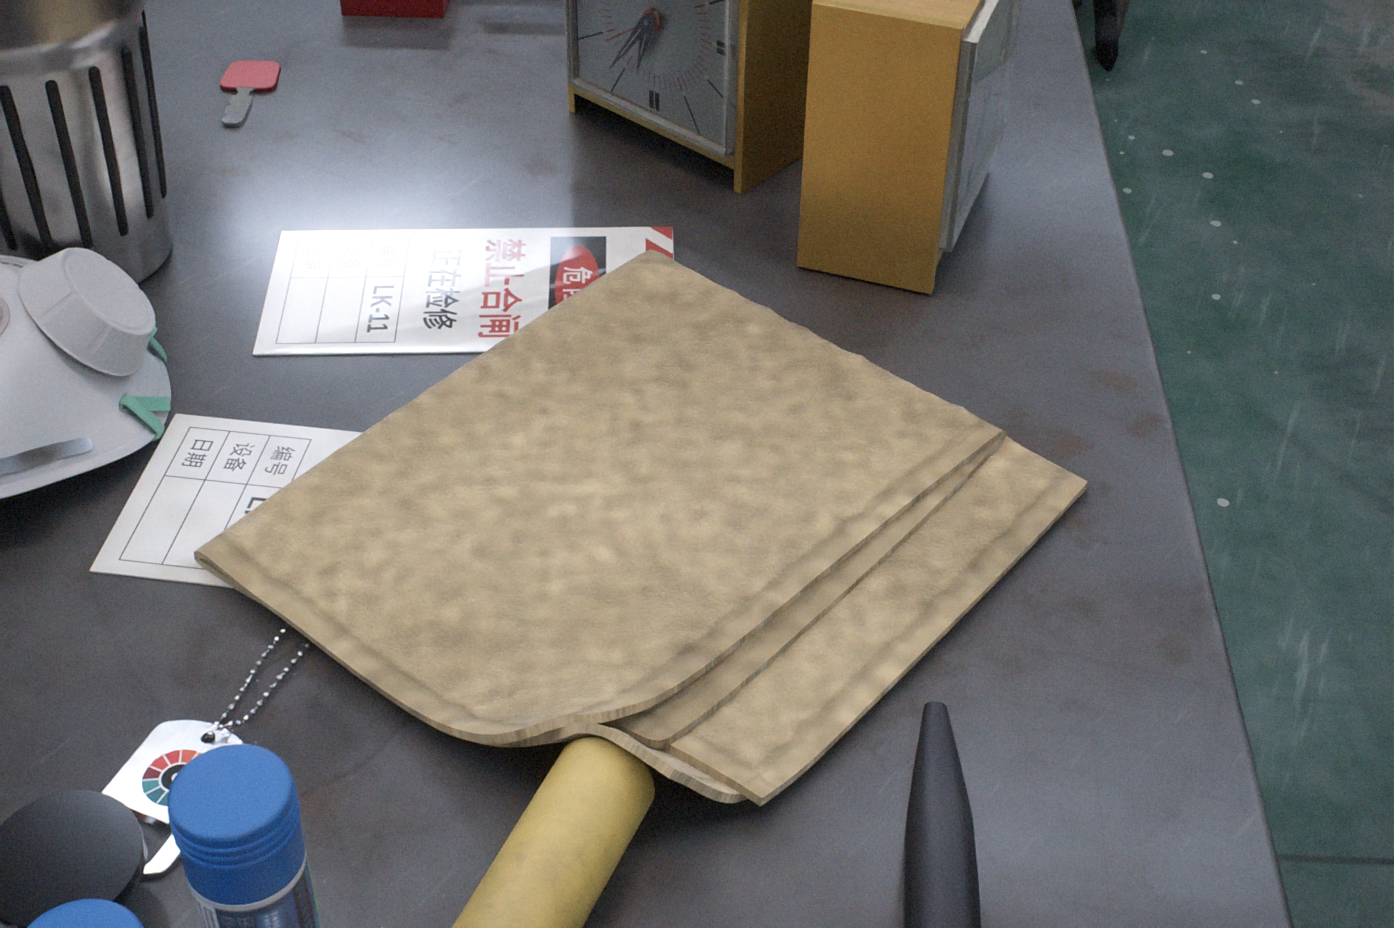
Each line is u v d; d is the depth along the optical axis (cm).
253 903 39.2
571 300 64.7
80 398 58.9
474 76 79.2
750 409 60.9
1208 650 54.6
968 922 45.5
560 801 46.9
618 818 47.3
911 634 54.1
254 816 38.1
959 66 61.8
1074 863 48.9
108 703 52.9
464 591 54.6
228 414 62.4
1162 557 57.5
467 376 61.5
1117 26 245.0
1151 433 62.0
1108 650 54.6
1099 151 75.0
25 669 53.8
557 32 82.1
